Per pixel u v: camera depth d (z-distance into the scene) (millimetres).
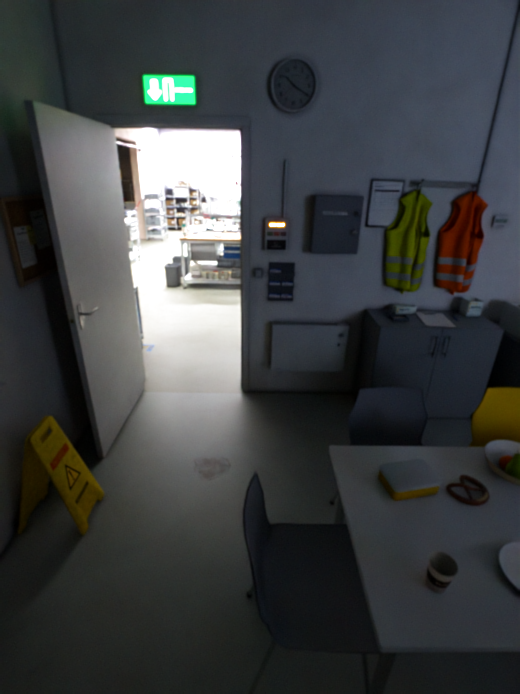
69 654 1480
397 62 2337
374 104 2434
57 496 2218
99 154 2332
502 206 2701
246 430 2839
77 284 2105
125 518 2087
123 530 2016
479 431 1965
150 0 2205
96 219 2319
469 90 2398
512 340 2739
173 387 3395
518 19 2224
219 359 3931
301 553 1419
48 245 2232
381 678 1043
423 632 913
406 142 2528
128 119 2458
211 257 6761
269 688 1395
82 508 2011
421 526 1199
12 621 1584
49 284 2285
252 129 2497
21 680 1396
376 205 2689
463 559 1094
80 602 1666
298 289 2968
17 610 1626
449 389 2870
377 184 2629
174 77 2334
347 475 1402
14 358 1964
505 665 1469
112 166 2535
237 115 2462
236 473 2425
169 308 5407
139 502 2192
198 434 2784
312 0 2206
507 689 1397
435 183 2631
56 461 1899
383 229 2772
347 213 2627
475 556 1103
